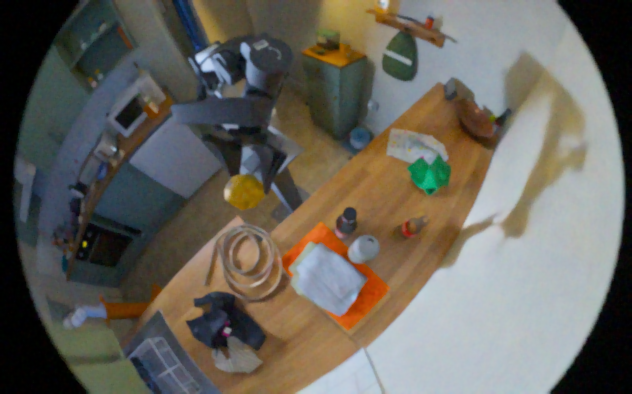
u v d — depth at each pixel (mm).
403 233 463
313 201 600
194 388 324
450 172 602
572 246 68
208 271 521
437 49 689
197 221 1562
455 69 697
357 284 471
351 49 1115
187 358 383
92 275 815
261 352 417
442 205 561
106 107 738
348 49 1007
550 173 181
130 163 897
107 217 883
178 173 1347
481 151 636
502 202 360
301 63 1700
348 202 591
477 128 675
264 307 478
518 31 228
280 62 184
